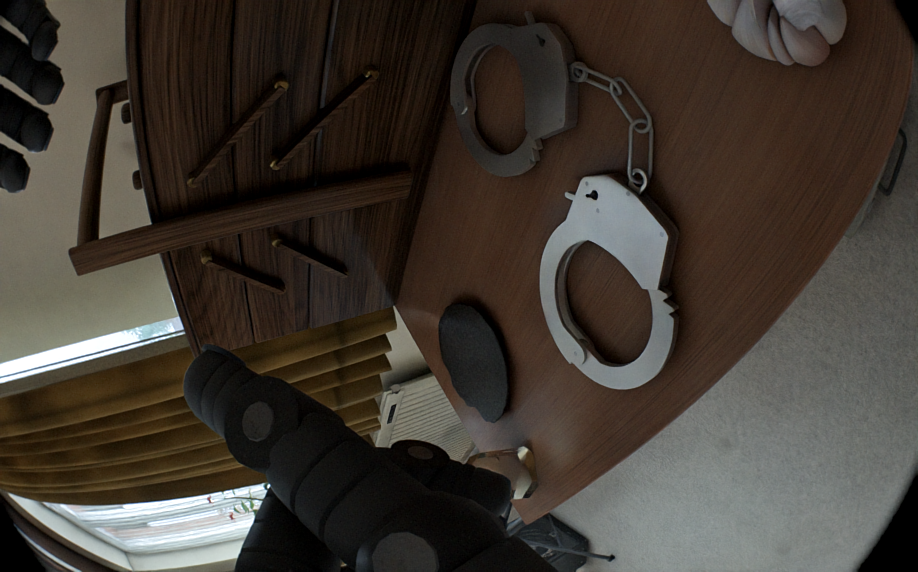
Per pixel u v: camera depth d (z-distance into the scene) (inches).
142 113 7.97
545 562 3.03
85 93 13.61
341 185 11.86
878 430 21.58
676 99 6.54
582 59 7.97
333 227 13.42
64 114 13.45
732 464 37.52
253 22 7.86
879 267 22.29
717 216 6.43
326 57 9.43
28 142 5.60
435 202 13.84
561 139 9.01
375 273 16.00
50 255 17.18
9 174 5.32
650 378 7.91
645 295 8.06
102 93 12.68
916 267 18.37
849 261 25.08
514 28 8.73
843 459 25.13
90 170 10.28
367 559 2.98
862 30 3.15
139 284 22.25
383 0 8.92
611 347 9.05
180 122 8.58
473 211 12.26
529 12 8.45
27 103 5.90
